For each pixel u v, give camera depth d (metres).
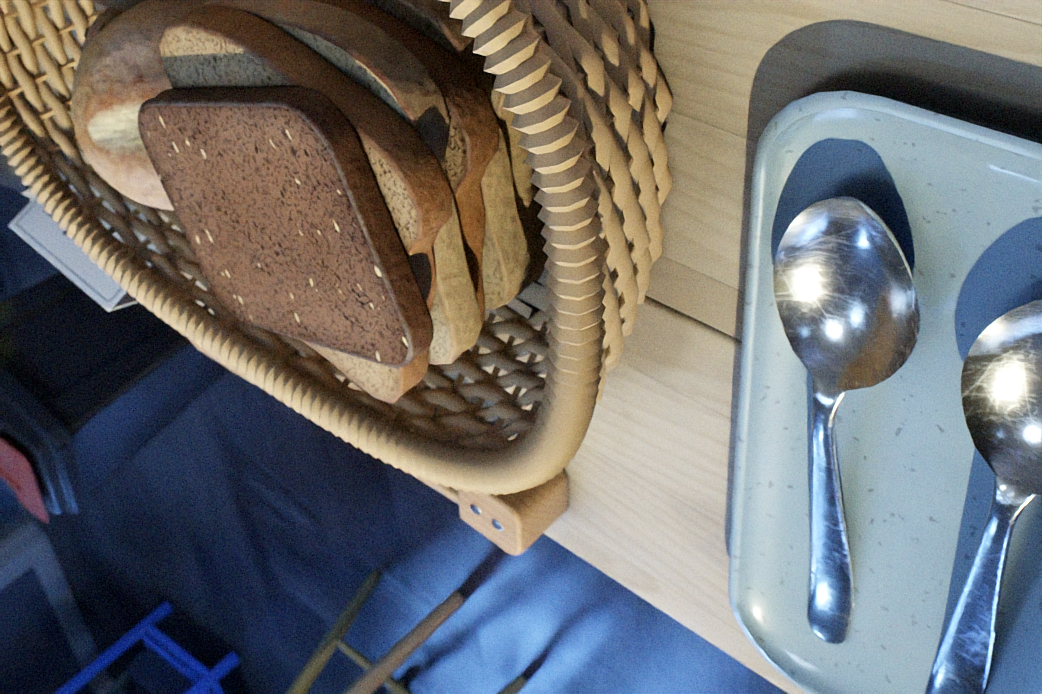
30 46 0.556
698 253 0.379
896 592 0.390
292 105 0.325
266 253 0.379
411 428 0.453
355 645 3.192
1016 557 0.347
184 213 0.405
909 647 0.399
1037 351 0.302
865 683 0.424
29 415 2.494
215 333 0.510
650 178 0.344
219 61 0.358
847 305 0.337
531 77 0.291
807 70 0.317
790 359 0.366
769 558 0.423
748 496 0.405
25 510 5.167
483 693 2.760
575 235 0.307
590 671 2.339
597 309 0.325
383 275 0.336
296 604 3.355
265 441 2.895
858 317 0.337
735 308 0.381
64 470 2.517
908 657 0.402
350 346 0.372
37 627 5.380
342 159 0.324
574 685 2.418
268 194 0.358
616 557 0.507
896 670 0.410
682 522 0.461
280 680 3.845
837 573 0.399
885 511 0.374
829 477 0.363
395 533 2.643
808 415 0.375
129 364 2.605
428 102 0.332
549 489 0.494
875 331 0.333
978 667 0.376
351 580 2.972
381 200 0.333
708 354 0.401
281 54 0.343
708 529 0.451
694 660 2.054
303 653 3.537
